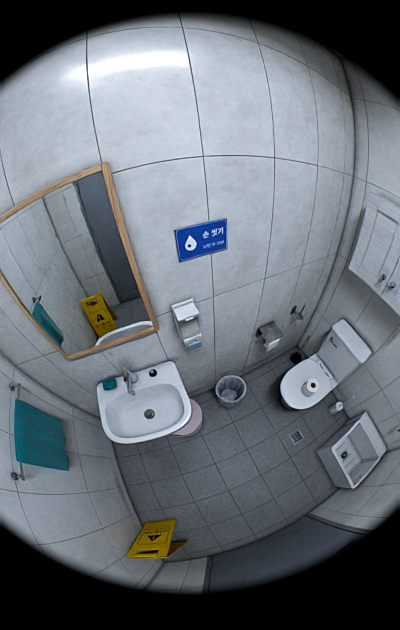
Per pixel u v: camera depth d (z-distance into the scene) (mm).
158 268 682
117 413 964
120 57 129
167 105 314
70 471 623
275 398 1539
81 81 157
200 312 921
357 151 513
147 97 278
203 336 1063
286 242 826
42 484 360
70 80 136
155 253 638
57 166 326
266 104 350
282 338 1571
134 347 914
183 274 741
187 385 1449
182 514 823
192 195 545
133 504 885
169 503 914
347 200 773
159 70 209
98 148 347
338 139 473
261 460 1136
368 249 678
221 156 477
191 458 1240
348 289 1070
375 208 525
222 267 789
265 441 1259
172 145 413
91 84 181
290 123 414
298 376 1240
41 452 460
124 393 956
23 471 317
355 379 1105
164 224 581
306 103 335
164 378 1009
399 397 604
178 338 992
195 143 427
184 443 1350
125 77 201
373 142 361
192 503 909
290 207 695
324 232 881
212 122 386
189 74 239
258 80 267
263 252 816
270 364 1809
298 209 716
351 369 987
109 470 1007
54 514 248
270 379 1691
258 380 1707
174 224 593
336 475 715
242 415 1481
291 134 452
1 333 539
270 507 762
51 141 264
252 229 712
